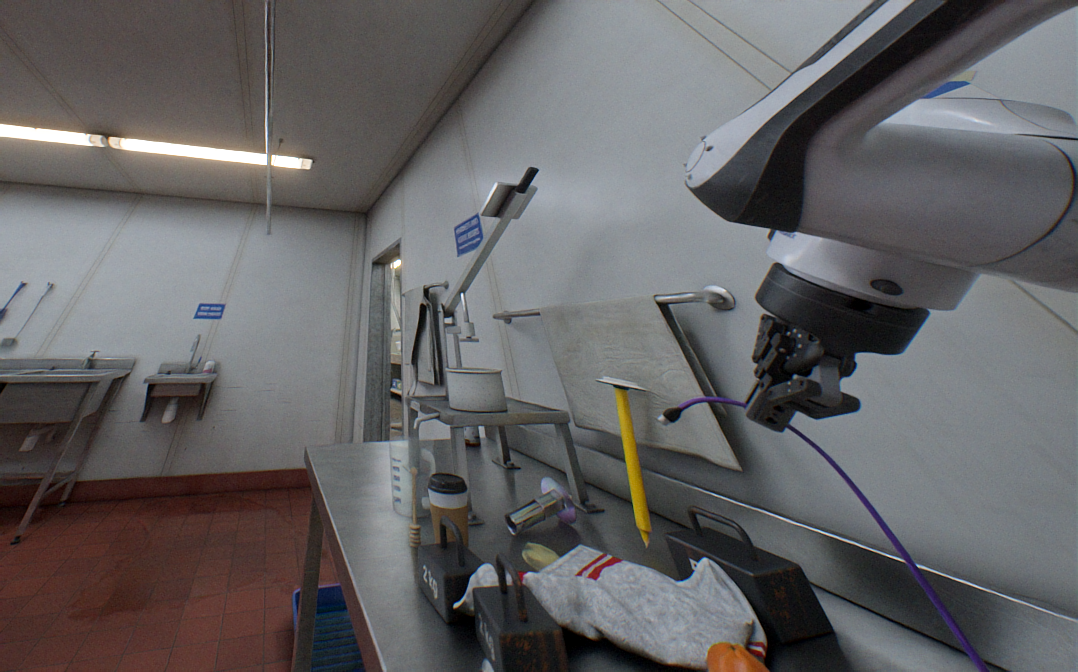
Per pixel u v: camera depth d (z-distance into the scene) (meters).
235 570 1.665
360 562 0.528
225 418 2.789
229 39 1.887
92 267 3.306
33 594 1.492
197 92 2.298
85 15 1.758
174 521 2.101
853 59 0.158
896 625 0.422
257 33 1.848
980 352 0.433
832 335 0.250
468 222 1.782
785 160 0.188
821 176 0.183
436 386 1.728
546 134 1.341
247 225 3.948
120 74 2.150
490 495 0.765
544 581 0.428
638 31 1.035
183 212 3.881
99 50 1.971
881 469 0.481
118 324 3.050
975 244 0.163
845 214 0.183
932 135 0.176
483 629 0.382
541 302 1.170
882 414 0.490
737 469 0.560
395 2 1.668
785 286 0.274
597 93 1.137
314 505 0.986
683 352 0.703
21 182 3.684
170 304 3.244
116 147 2.794
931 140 0.173
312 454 1.022
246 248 3.765
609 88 1.093
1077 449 0.371
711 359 0.691
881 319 0.237
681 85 0.873
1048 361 0.394
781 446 0.576
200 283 3.425
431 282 2.062
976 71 0.479
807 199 0.188
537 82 1.475
